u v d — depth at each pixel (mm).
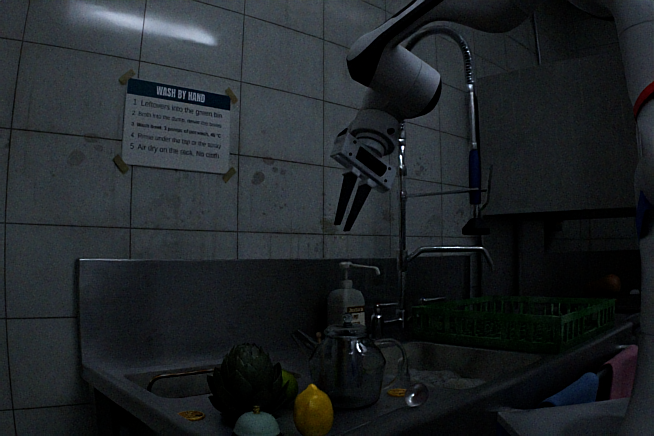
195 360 1268
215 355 1307
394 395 974
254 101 1454
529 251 2365
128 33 1203
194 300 1277
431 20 833
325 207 1613
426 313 1598
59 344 1062
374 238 1752
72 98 1108
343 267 1526
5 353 975
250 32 1452
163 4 1268
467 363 1445
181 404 897
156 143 1250
